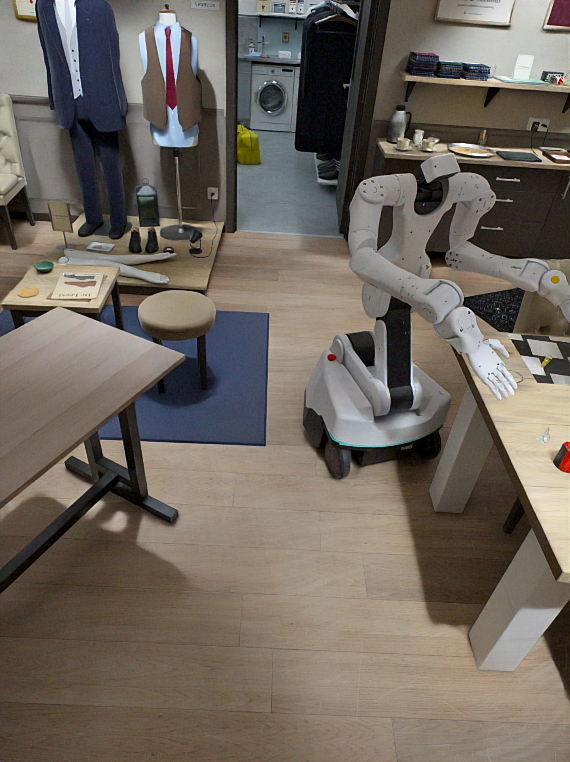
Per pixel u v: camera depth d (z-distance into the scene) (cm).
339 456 219.3
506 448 141.5
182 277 353.9
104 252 377.2
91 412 146.4
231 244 427.6
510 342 185.5
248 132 601.2
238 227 457.9
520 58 355.1
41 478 220.6
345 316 345.2
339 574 193.1
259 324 329.3
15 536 197.5
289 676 163.6
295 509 215.7
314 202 523.1
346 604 183.8
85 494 196.8
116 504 212.2
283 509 215.4
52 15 314.8
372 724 154.3
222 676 162.3
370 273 150.3
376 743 150.4
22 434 137.9
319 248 432.1
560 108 383.7
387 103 383.4
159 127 354.2
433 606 185.2
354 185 419.5
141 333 312.8
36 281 258.0
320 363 242.7
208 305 255.9
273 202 515.6
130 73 373.9
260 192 537.6
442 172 163.6
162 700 155.9
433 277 401.2
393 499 223.2
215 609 179.4
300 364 298.3
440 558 201.2
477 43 359.5
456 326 131.6
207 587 185.8
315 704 157.7
